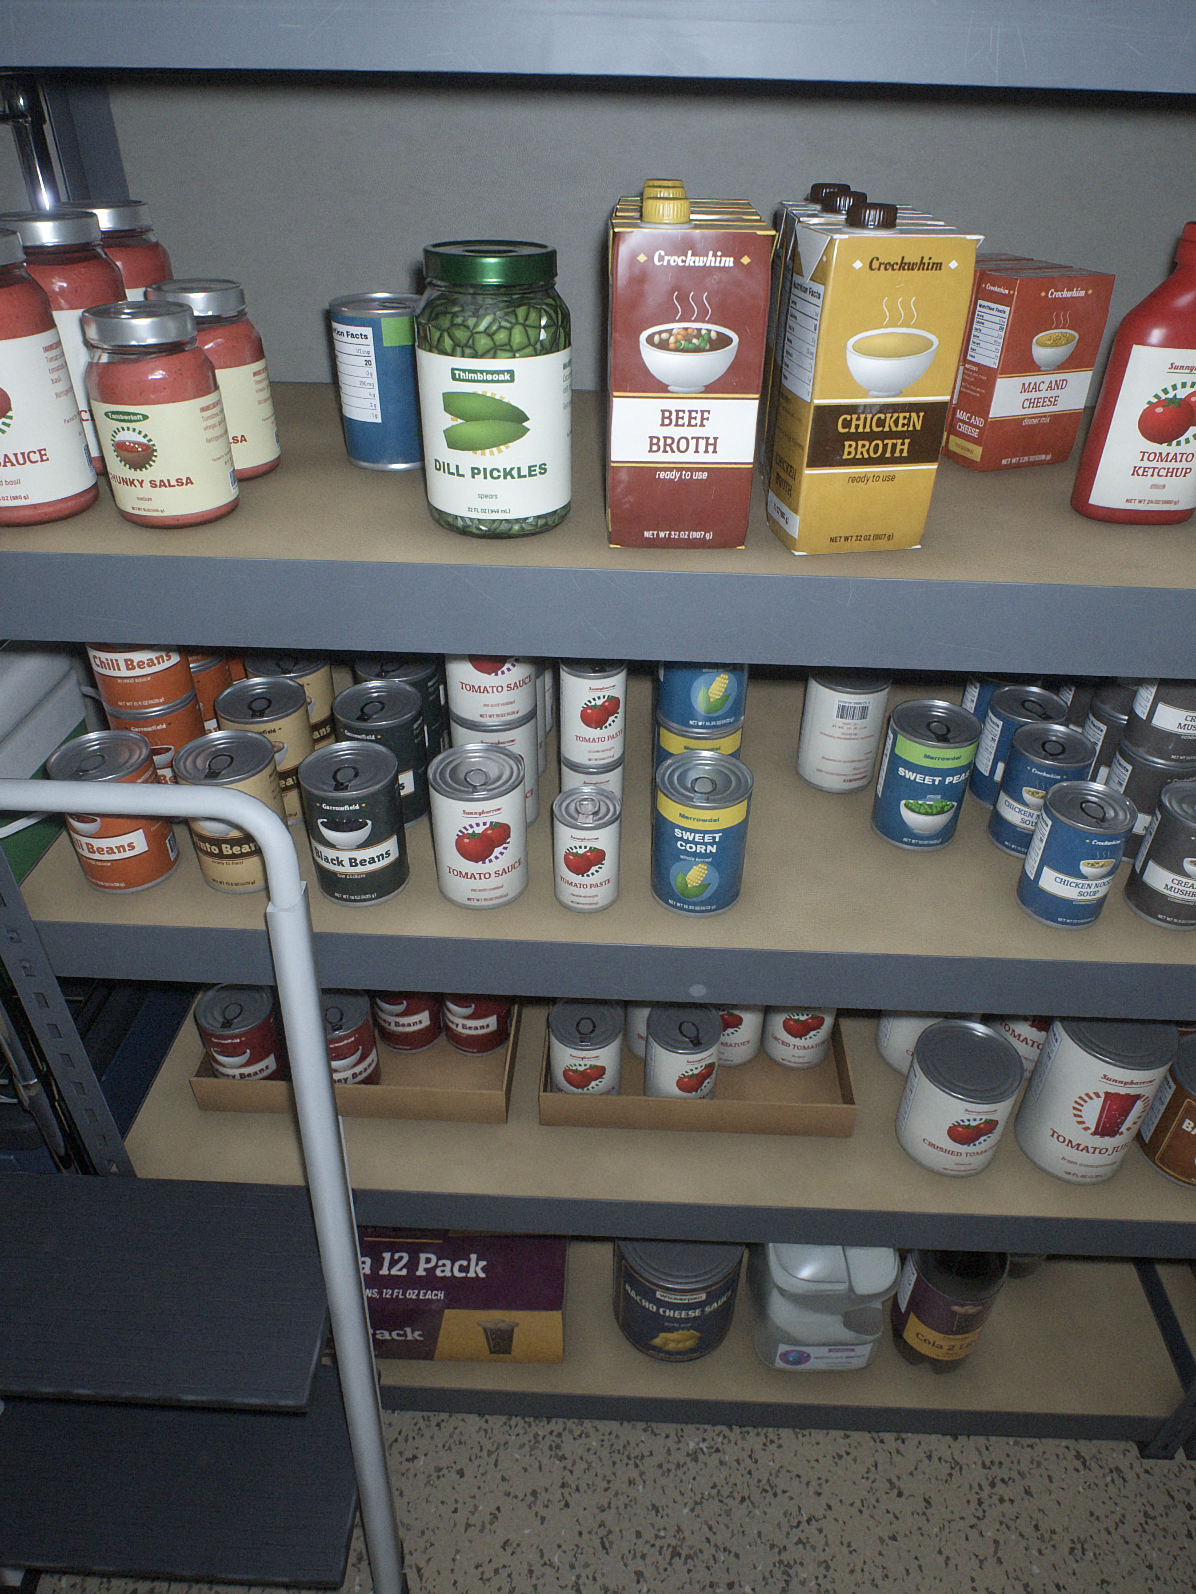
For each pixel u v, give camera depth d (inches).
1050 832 31.28
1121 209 35.74
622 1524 47.14
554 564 24.80
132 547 25.22
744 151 35.18
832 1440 50.30
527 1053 45.05
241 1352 34.27
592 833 30.88
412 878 33.93
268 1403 33.26
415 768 35.27
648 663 46.65
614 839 31.55
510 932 31.87
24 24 18.73
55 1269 36.14
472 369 23.55
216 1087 41.29
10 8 18.59
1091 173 35.16
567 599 24.98
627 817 37.01
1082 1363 49.73
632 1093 43.20
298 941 29.33
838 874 34.55
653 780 35.91
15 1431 40.59
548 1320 46.97
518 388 23.90
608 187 35.94
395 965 32.30
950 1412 47.88
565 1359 49.49
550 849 35.37
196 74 33.70
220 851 32.11
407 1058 44.51
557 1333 47.60
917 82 18.81
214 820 31.41
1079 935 32.25
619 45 18.65
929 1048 39.81
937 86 33.20
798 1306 45.39
